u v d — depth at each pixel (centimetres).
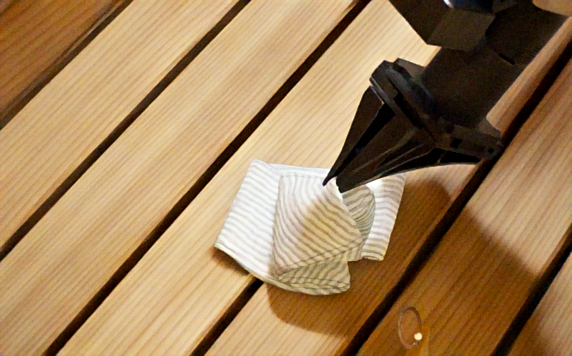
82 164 106.3
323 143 105.6
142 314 96.1
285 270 94.1
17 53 108.4
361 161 89.5
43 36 110.6
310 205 92.1
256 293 96.9
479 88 87.8
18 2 105.4
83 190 103.8
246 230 98.8
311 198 92.3
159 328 95.2
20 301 97.3
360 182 91.9
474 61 87.1
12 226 101.8
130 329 95.3
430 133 86.7
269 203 100.5
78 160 105.9
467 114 88.8
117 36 114.6
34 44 109.9
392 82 89.3
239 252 97.9
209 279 97.8
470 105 88.4
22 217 102.4
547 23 85.6
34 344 94.8
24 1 105.9
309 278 96.3
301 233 93.0
